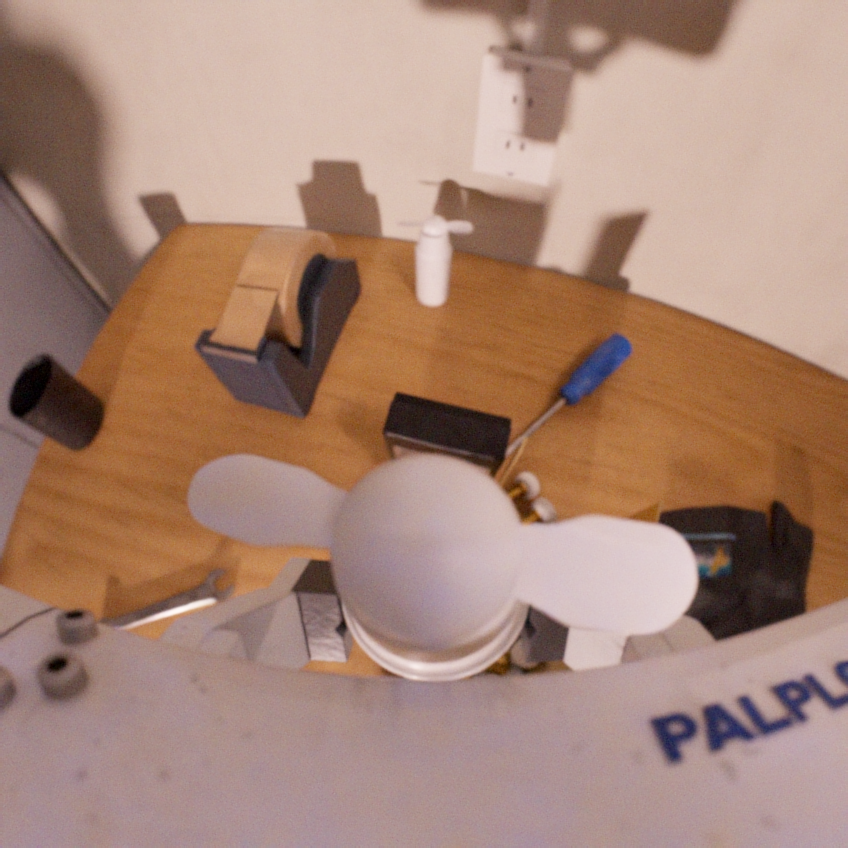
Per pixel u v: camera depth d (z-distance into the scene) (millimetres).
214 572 316
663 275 430
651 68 228
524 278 468
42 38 220
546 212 406
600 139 308
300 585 74
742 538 339
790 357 444
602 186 354
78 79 279
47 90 285
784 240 316
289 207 475
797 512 351
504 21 228
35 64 248
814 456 381
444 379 408
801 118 203
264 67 292
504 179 382
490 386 406
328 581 77
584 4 197
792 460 378
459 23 237
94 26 222
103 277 707
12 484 595
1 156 379
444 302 449
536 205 401
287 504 52
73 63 258
